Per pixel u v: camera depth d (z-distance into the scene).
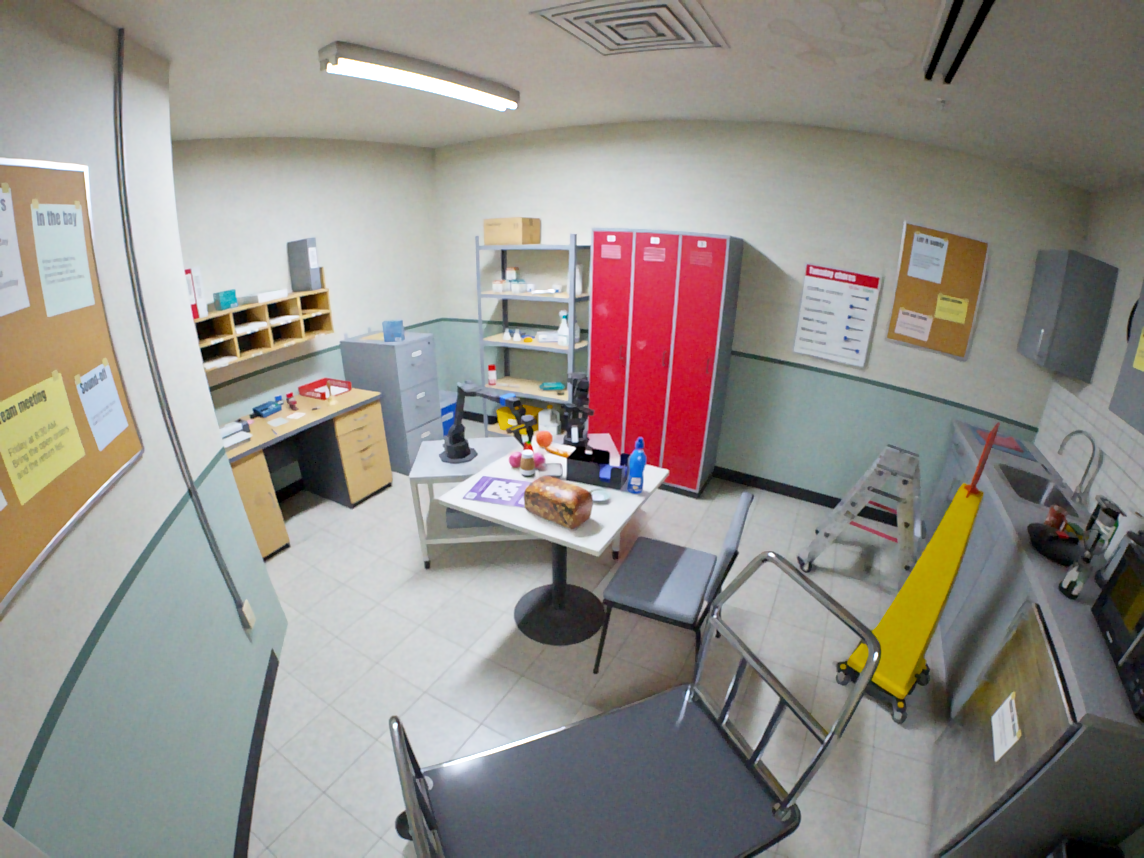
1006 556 1.579
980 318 2.295
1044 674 1.025
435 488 3.567
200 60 1.025
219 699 1.440
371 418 3.200
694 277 2.724
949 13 0.619
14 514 0.623
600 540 1.714
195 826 1.060
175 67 1.000
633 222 3.124
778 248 2.757
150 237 1.125
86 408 0.881
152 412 1.229
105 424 0.967
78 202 0.724
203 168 2.035
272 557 2.794
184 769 1.106
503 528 2.721
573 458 2.075
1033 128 1.169
